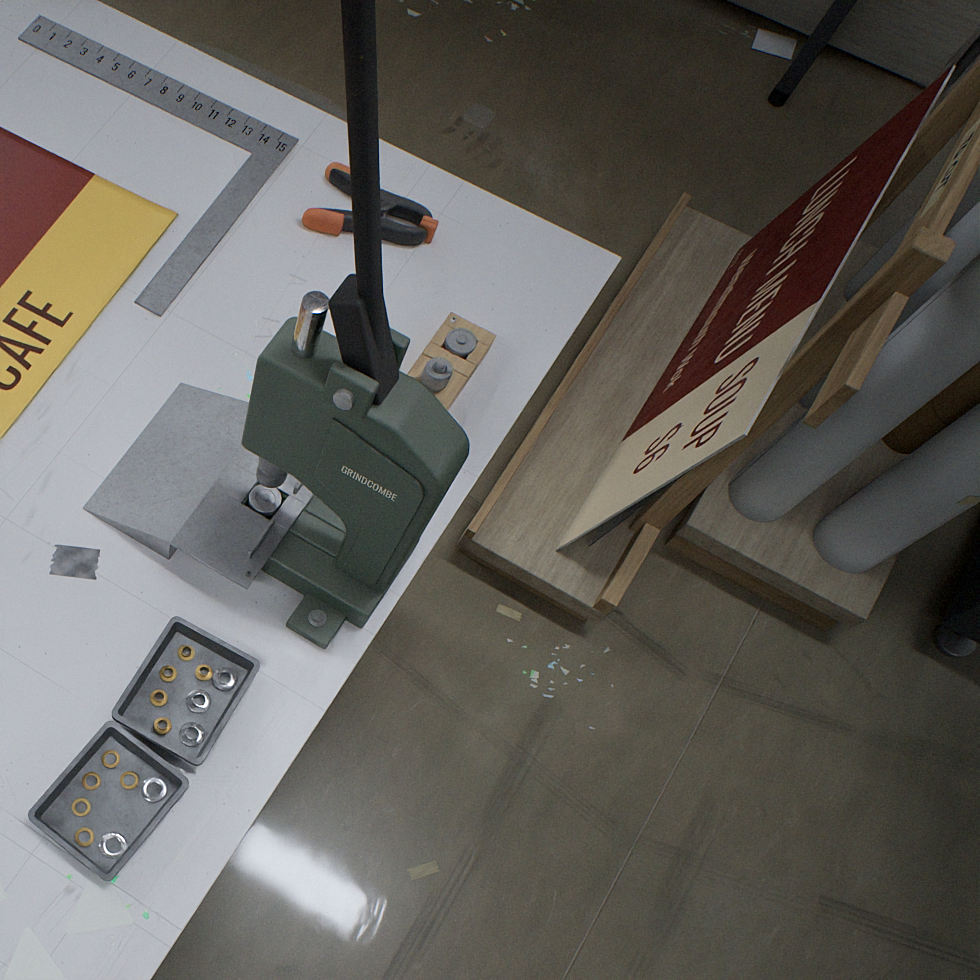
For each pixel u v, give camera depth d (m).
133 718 0.936
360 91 0.542
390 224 1.091
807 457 1.657
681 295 2.017
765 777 1.808
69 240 1.112
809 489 1.723
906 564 1.939
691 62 2.347
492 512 1.865
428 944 1.718
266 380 0.771
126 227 1.117
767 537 1.824
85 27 1.214
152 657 0.939
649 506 1.783
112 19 1.218
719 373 1.653
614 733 1.835
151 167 1.145
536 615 1.909
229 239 1.113
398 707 1.852
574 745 1.828
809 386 1.406
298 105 1.174
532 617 1.908
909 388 1.460
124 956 0.871
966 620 1.751
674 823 1.782
